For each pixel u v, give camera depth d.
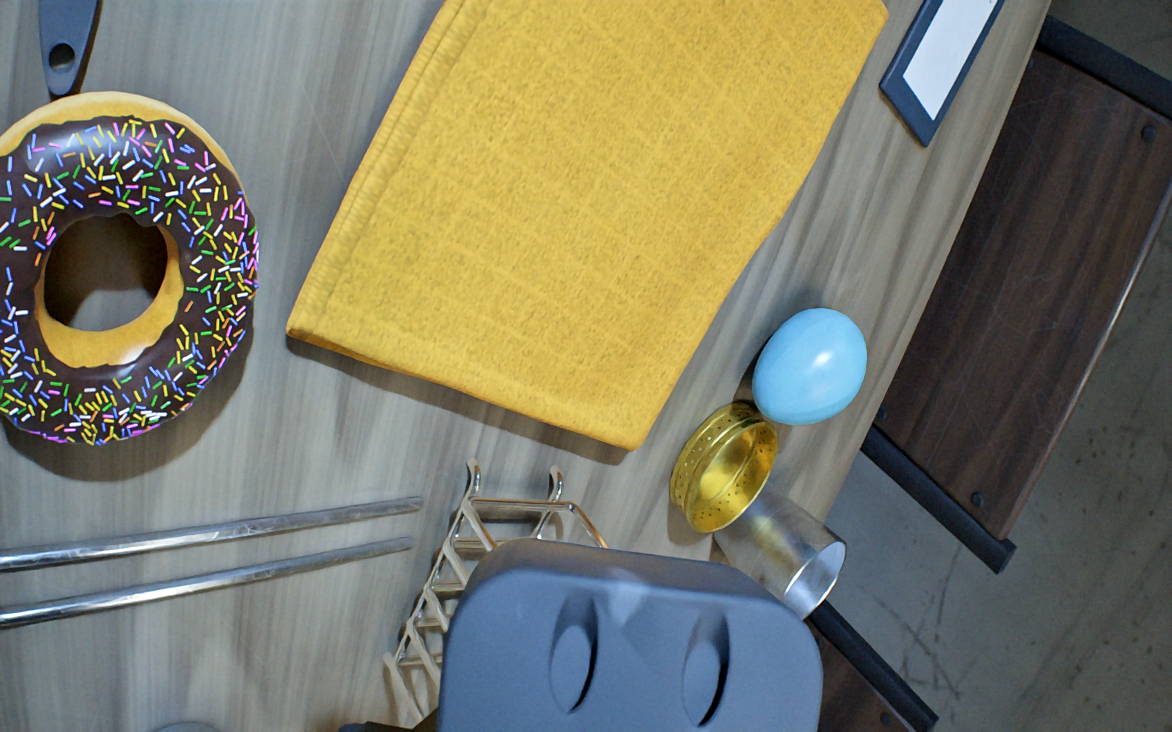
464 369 0.358
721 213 0.416
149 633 0.337
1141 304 0.845
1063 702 0.918
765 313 0.510
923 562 1.068
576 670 0.099
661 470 0.524
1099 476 0.888
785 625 0.099
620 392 0.437
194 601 0.345
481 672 0.096
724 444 0.512
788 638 0.099
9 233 0.200
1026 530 0.959
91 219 0.244
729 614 0.098
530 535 0.474
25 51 0.206
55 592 0.296
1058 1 0.894
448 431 0.394
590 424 0.427
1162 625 0.828
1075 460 0.911
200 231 0.239
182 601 0.341
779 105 0.403
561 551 0.113
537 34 0.301
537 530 0.456
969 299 0.671
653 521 0.548
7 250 0.201
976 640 1.009
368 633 0.429
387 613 0.431
